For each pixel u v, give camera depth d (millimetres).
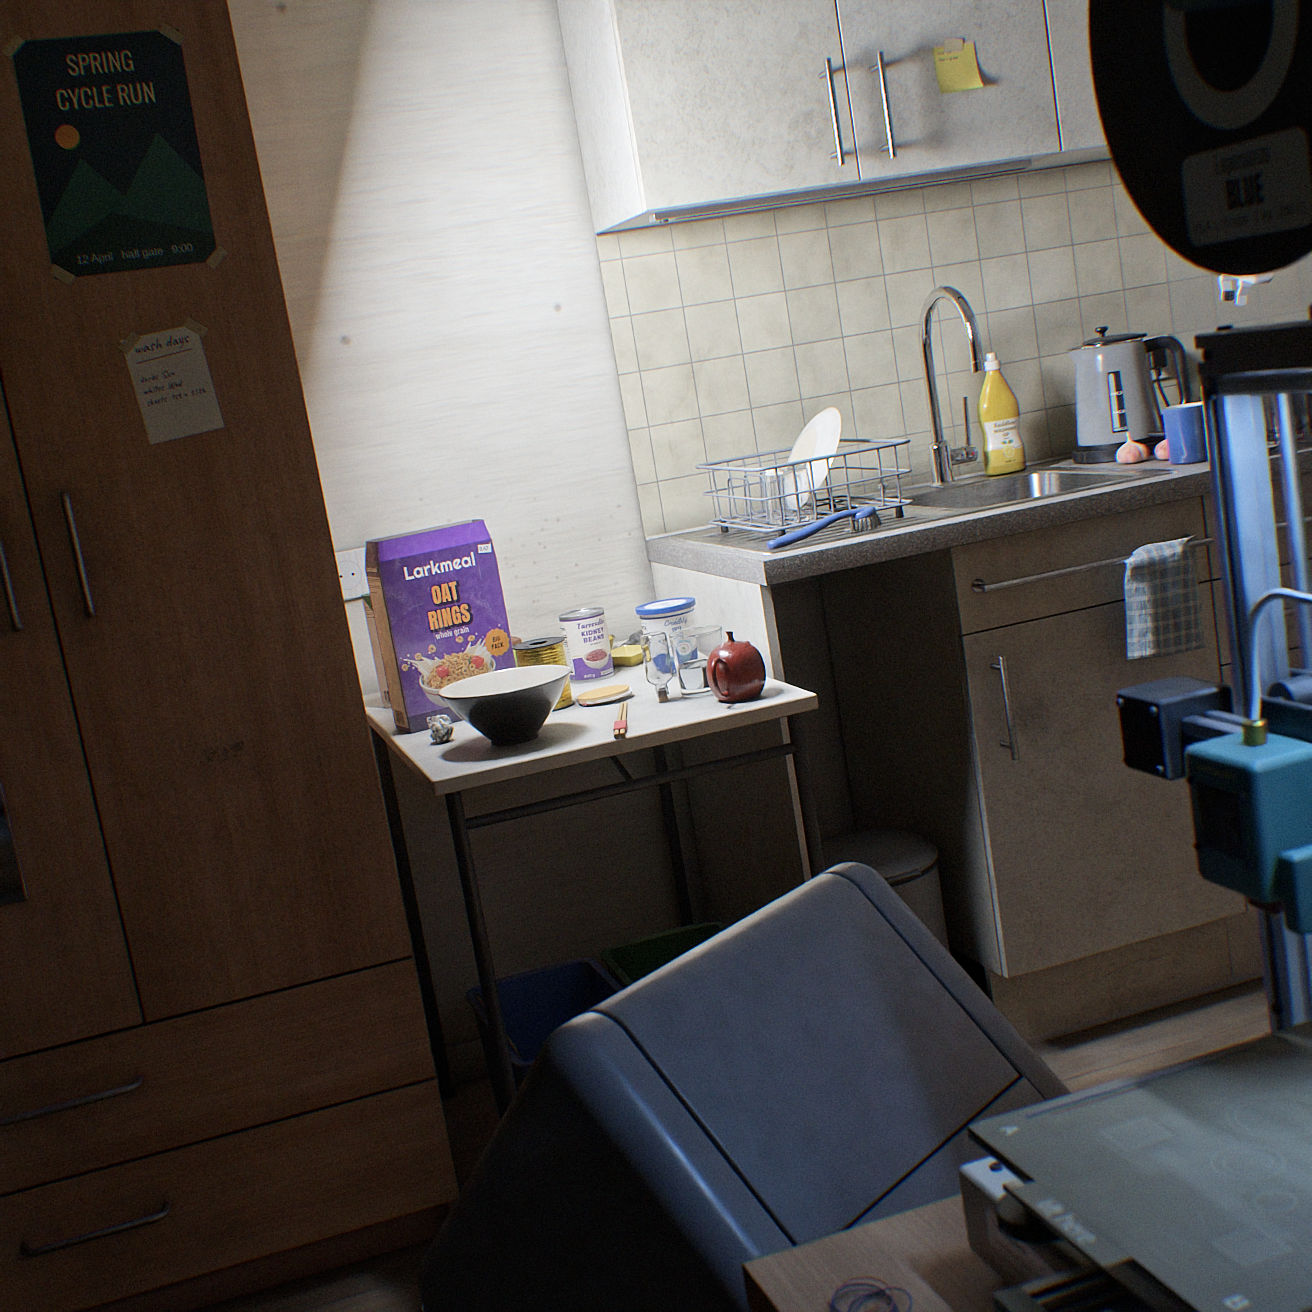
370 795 2458
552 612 3144
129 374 2299
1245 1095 743
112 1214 2421
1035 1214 729
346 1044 2490
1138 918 2899
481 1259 1123
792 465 2788
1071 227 3344
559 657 2609
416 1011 2515
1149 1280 624
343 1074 2494
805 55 2836
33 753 2319
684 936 2919
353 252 2969
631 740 2350
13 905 2335
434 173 2993
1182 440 2926
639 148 2775
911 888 2828
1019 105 2956
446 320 3028
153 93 2267
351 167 2951
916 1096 1131
